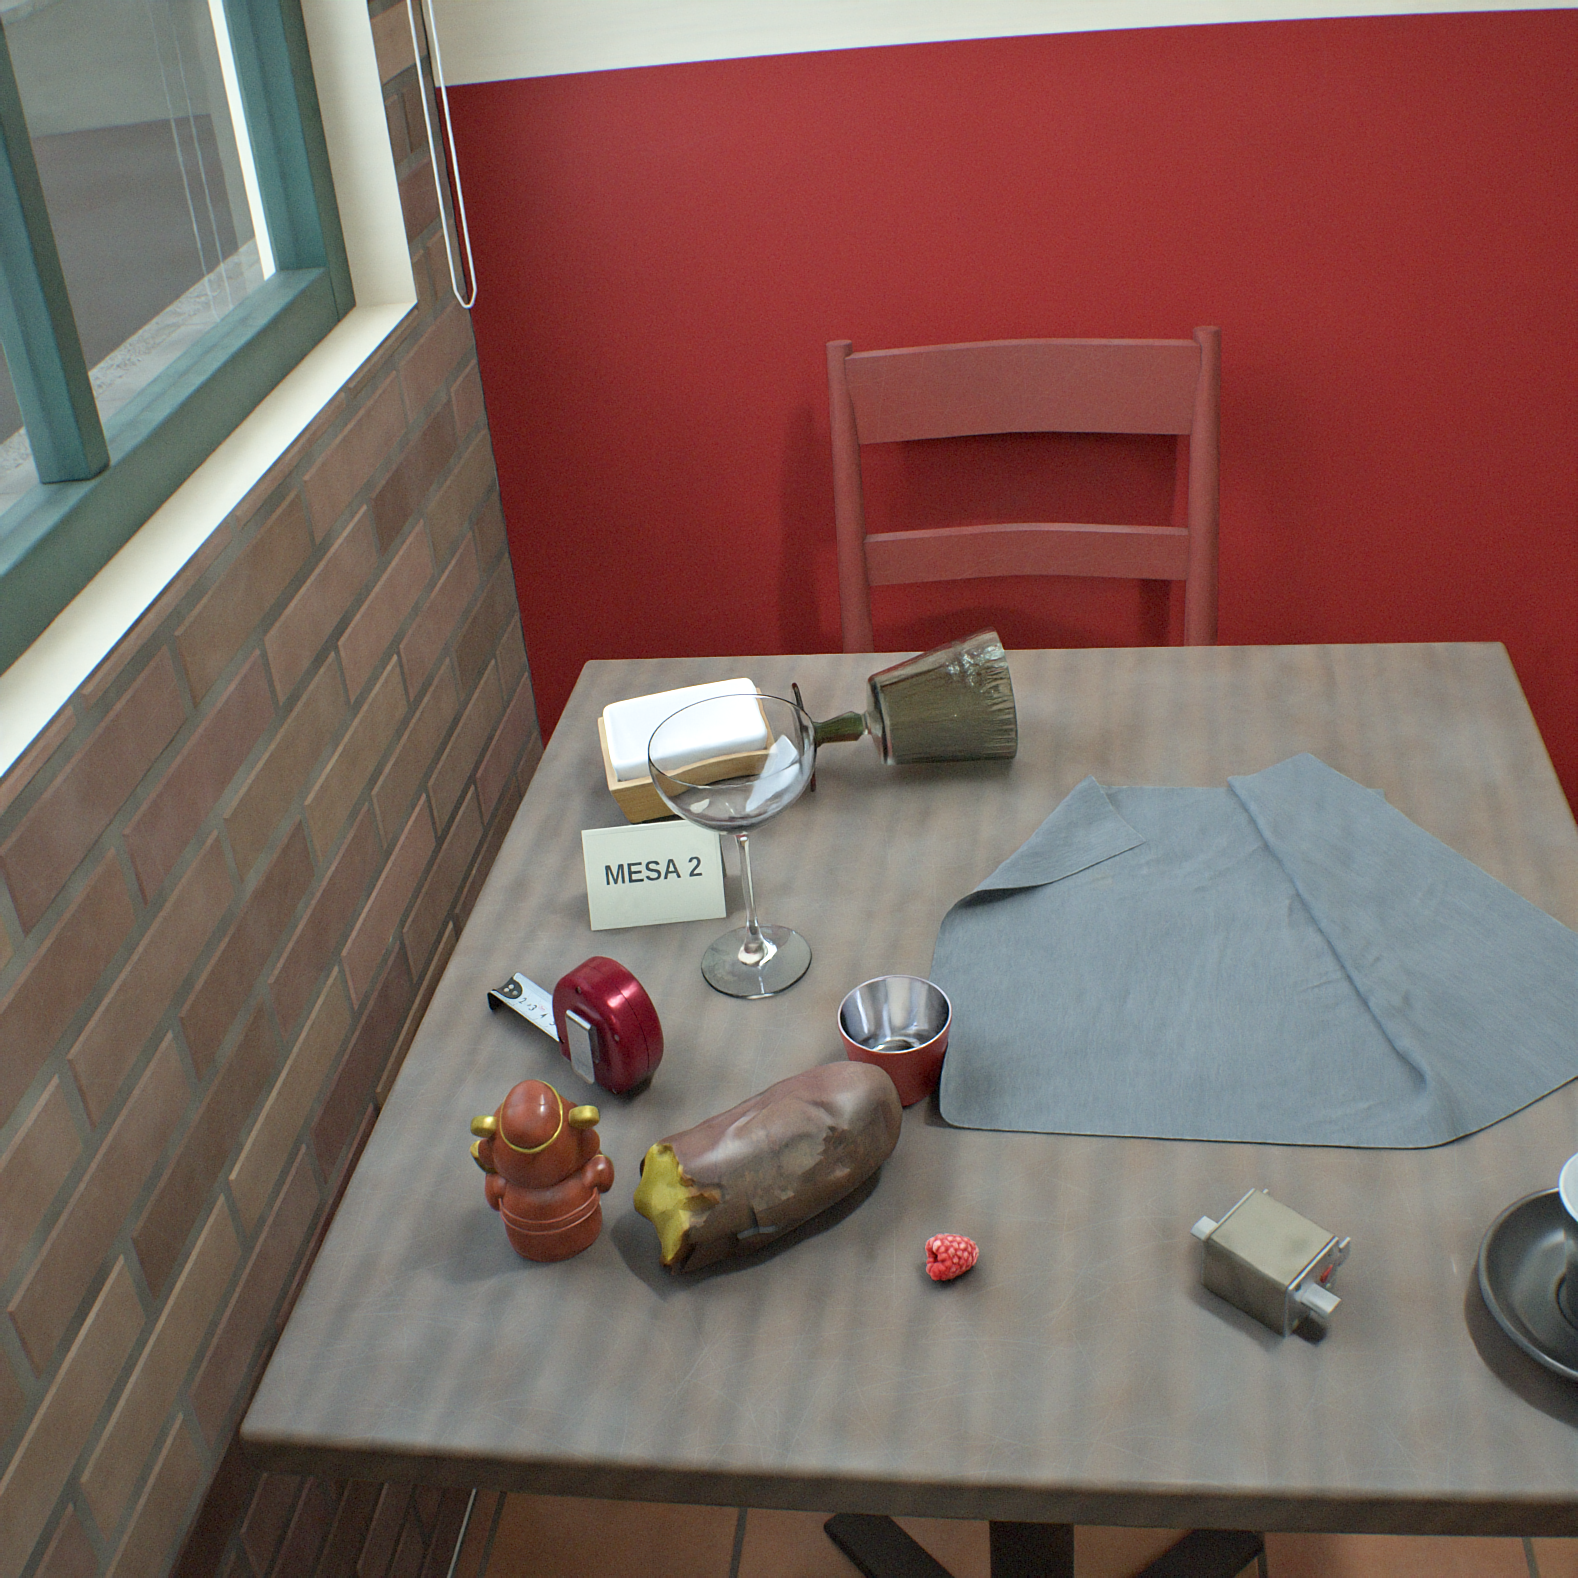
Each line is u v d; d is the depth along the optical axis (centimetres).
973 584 188.0
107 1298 107.8
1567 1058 96.8
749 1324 87.8
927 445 181.2
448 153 172.2
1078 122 163.8
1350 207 164.4
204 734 122.2
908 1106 99.6
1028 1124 97.2
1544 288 165.6
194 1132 119.8
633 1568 166.6
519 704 195.4
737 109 167.0
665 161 170.2
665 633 195.3
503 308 179.4
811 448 182.8
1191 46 159.2
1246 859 115.2
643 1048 100.1
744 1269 90.8
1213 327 164.9
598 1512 172.2
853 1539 163.6
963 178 167.7
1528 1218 85.8
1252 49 158.7
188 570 120.3
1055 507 182.7
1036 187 167.2
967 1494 79.4
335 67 154.5
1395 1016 100.3
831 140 167.4
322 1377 87.4
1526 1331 81.1
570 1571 166.9
